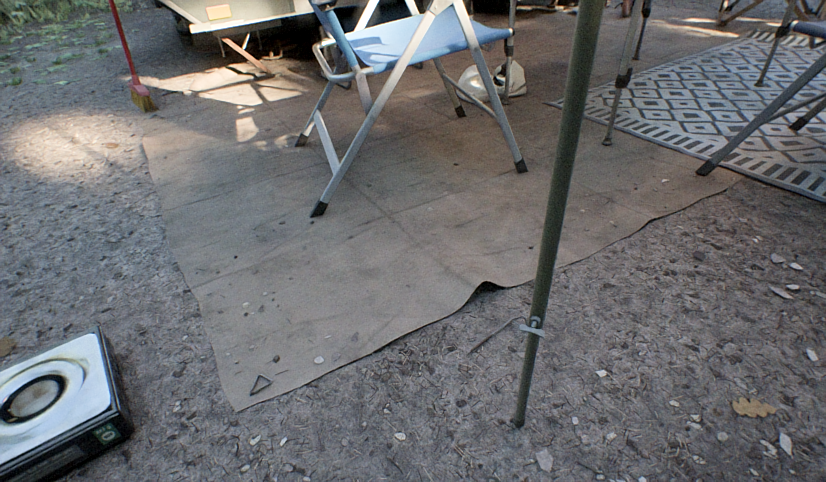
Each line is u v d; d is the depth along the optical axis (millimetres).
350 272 1198
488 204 1422
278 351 999
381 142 1848
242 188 1611
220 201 1547
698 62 2384
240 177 1681
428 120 2005
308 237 1341
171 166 1795
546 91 2202
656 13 3379
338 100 2283
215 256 1293
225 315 1100
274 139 1938
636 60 2499
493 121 1944
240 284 1190
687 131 1740
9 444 759
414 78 2500
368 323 1044
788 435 777
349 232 1349
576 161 1608
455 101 1956
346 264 1228
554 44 2874
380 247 1279
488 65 2604
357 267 1213
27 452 785
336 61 1706
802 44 2507
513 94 2143
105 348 929
